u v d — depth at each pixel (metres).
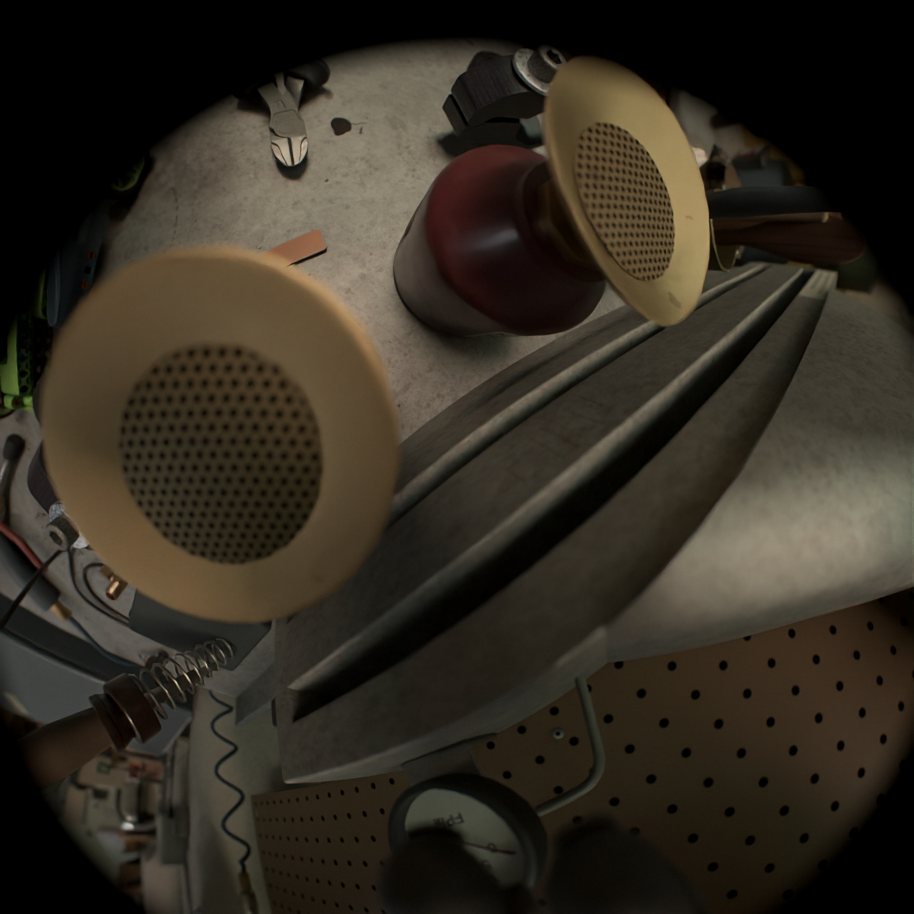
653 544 0.060
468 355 0.181
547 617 0.066
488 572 0.105
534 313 0.093
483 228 0.056
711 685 0.090
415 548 0.108
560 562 0.073
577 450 0.092
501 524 0.093
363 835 0.117
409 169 0.063
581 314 0.100
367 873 0.090
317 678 0.105
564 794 0.062
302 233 0.074
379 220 0.087
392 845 0.054
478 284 0.079
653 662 0.120
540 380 0.136
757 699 0.068
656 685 0.111
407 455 0.184
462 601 0.110
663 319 0.055
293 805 0.155
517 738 0.134
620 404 0.094
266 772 0.231
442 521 0.108
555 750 0.118
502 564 0.105
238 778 0.245
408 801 0.069
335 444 0.055
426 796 0.071
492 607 0.076
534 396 0.136
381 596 0.102
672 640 0.065
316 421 0.051
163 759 0.363
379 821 0.124
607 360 0.136
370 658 0.110
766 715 0.059
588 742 0.112
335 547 0.067
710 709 0.083
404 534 0.117
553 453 0.098
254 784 0.224
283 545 0.064
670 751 0.083
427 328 0.155
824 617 0.057
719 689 0.086
